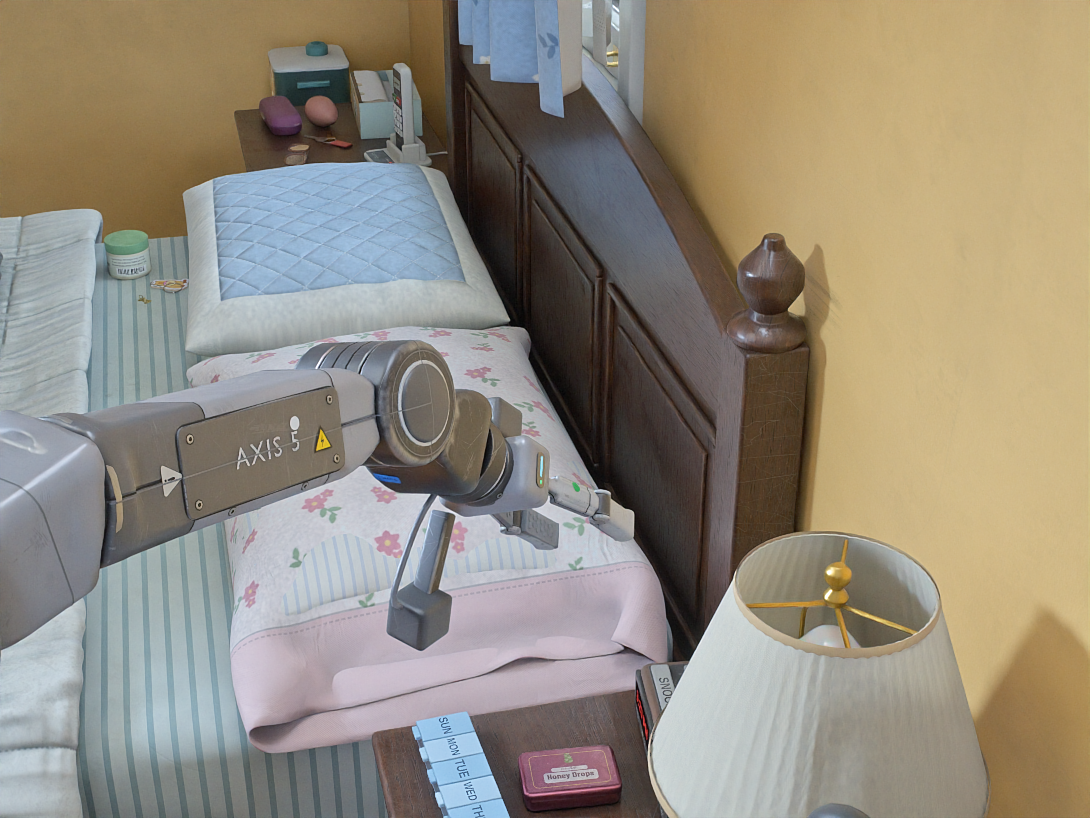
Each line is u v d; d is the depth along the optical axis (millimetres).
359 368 687
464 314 2159
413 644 752
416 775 1423
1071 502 1020
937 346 1180
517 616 1627
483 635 1619
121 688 1572
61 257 2406
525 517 867
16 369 2093
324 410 644
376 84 3078
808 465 1465
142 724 1525
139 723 1526
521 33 1630
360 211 2320
